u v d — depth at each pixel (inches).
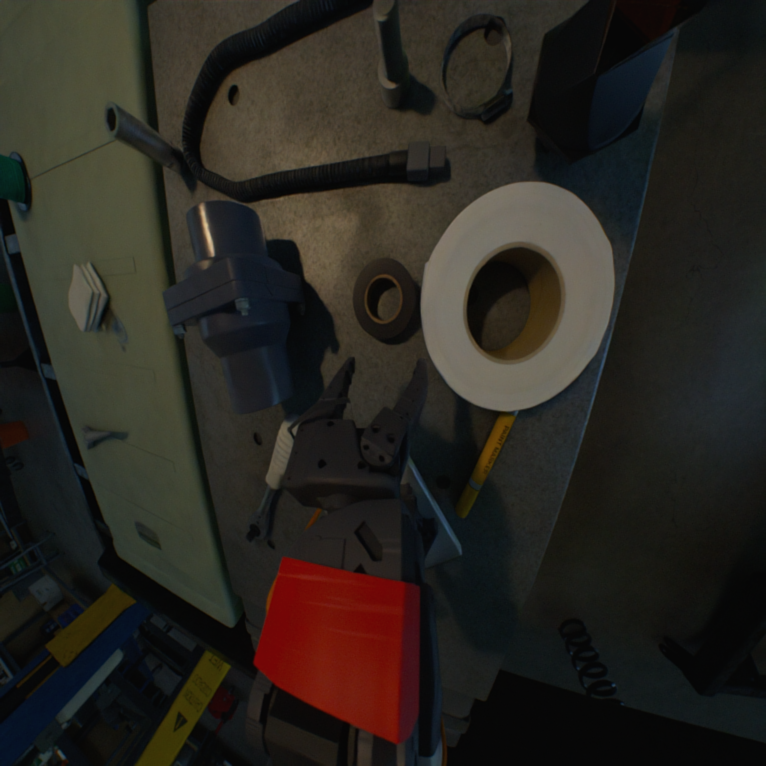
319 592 3.03
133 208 12.41
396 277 8.38
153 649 71.15
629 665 33.04
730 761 14.92
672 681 31.46
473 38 6.55
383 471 4.13
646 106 5.78
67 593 107.38
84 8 10.39
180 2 8.64
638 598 30.15
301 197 9.34
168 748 29.42
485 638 12.25
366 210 8.78
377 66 7.46
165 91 9.83
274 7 7.80
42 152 13.68
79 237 14.46
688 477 24.93
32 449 93.15
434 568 11.99
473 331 8.76
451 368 7.31
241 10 8.12
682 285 21.26
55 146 13.17
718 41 16.26
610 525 29.08
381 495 3.97
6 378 83.85
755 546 24.10
